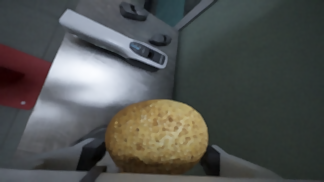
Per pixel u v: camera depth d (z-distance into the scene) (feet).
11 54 2.130
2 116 1.994
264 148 0.487
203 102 0.822
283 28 0.531
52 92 0.599
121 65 0.855
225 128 0.646
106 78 0.776
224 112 0.673
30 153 0.524
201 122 0.208
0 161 1.920
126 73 0.871
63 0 2.783
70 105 0.637
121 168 0.183
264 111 0.517
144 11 0.968
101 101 0.737
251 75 0.598
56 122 0.593
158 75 1.067
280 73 0.501
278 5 0.570
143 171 0.174
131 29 0.952
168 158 0.167
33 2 2.443
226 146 0.618
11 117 2.053
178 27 1.386
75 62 0.679
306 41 0.457
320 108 0.391
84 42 0.723
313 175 0.371
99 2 0.817
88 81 0.707
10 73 1.863
